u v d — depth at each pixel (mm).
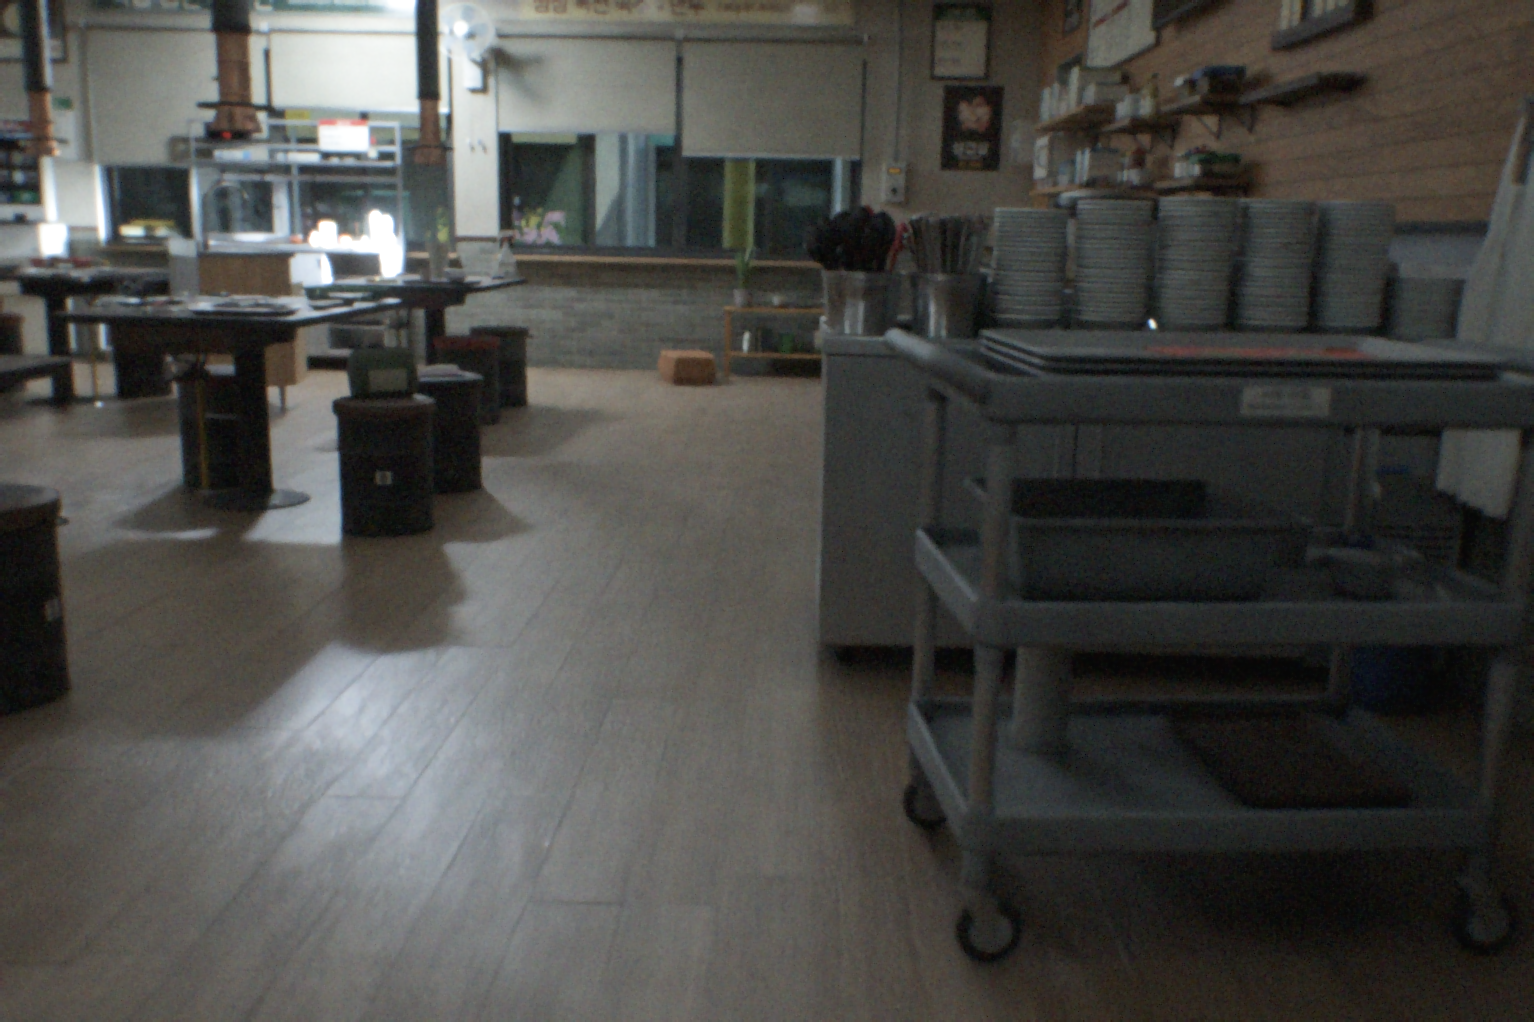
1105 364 1824
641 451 6335
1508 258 2824
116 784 2515
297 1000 1835
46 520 2865
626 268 9736
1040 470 3126
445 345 6905
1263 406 1811
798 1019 1817
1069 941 2034
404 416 4457
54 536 2925
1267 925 2093
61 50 9547
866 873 2233
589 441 6591
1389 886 2229
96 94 9576
